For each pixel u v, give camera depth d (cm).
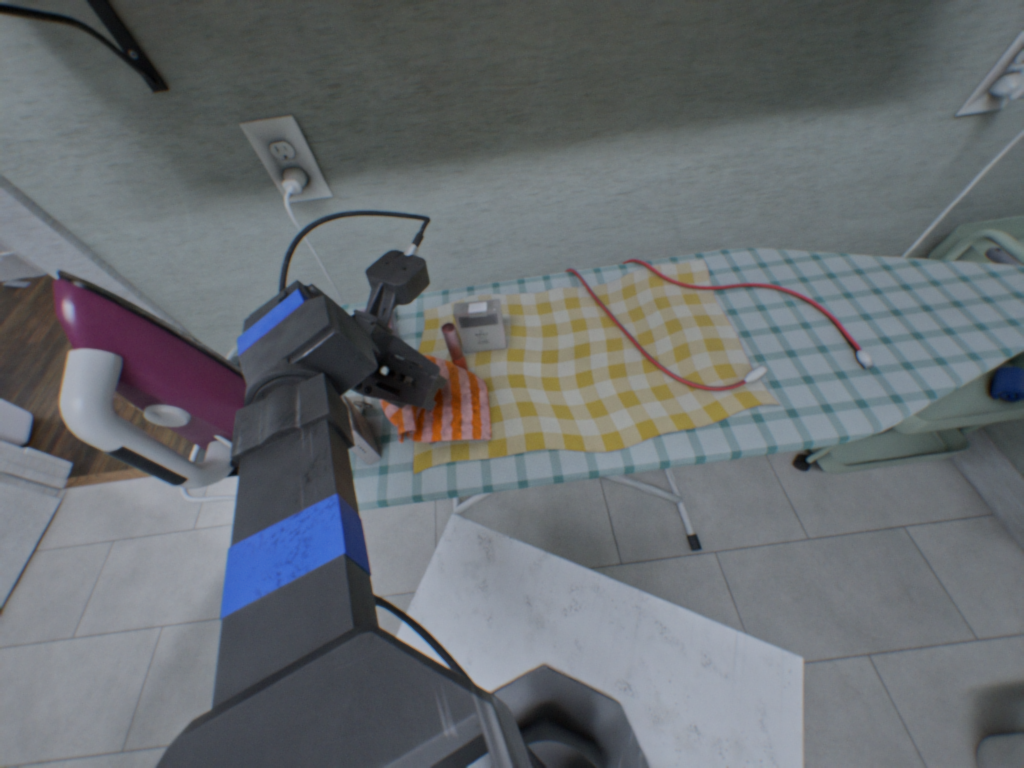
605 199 71.5
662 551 124.5
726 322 60.5
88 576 136.2
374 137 58.7
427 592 48.3
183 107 53.0
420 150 60.9
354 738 8.9
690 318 61.6
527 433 53.2
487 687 42.7
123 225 65.6
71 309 37.4
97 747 109.9
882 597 112.9
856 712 100.1
